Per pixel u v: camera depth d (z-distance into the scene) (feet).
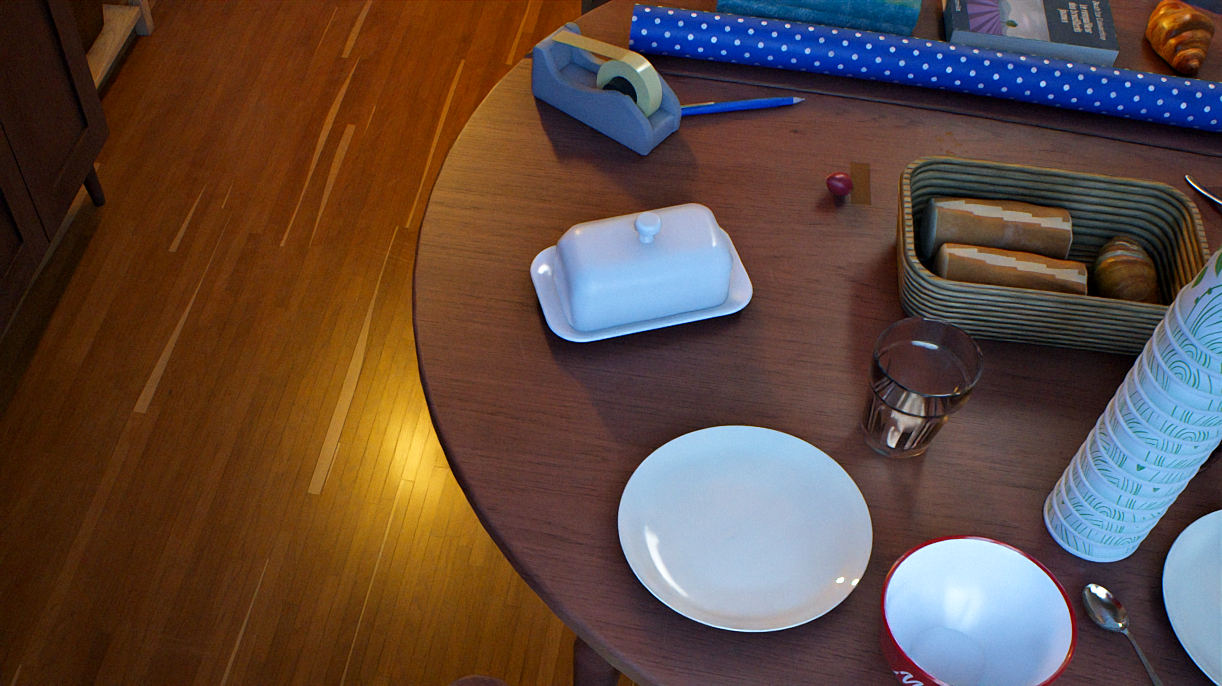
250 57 8.003
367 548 6.115
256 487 6.310
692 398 3.362
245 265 7.077
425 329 3.504
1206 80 3.805
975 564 2.876
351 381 6.644
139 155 7.556
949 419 3.307
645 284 3.358
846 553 3.056
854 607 3.029
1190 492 3.178
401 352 6.737
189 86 7.872
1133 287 3.340
